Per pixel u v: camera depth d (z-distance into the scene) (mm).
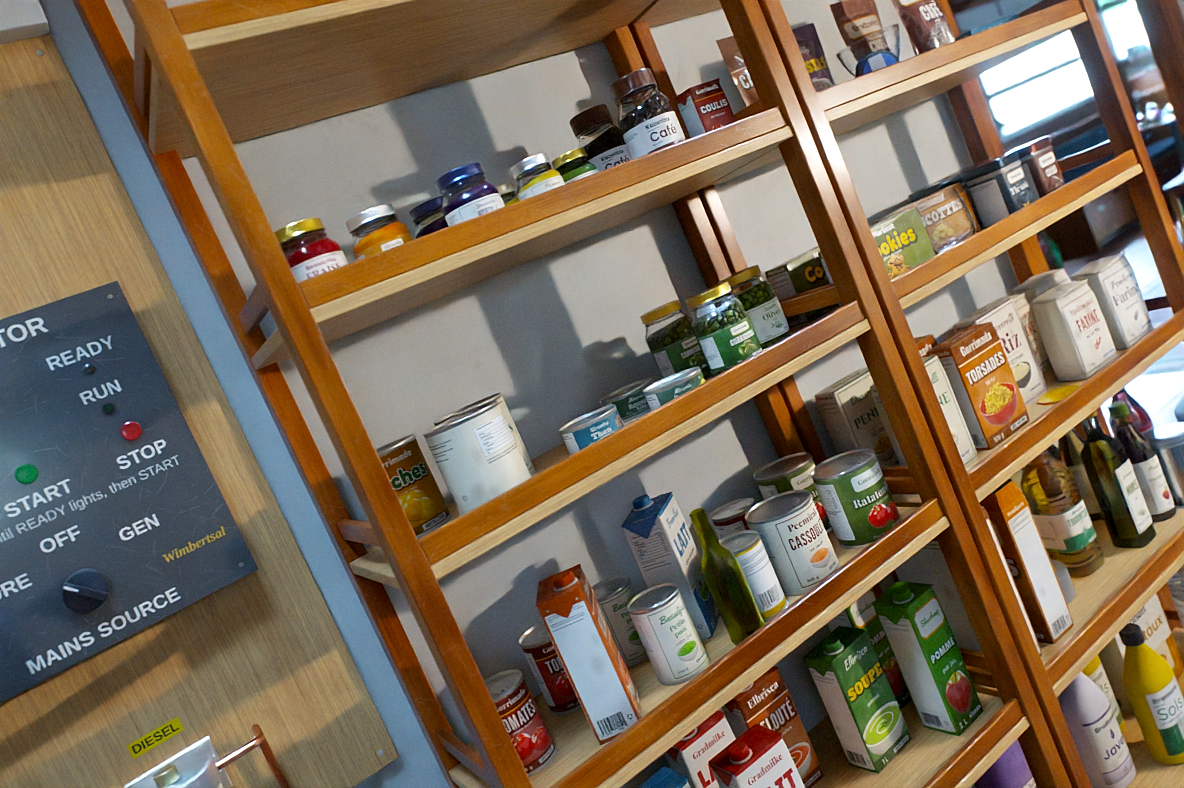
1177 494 1662
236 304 1100
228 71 933
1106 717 1557
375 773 1169
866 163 1723
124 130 1112
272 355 1000
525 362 1335
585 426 1136
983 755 1242
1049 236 7010
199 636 1073
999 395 1449
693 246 1473
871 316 1226
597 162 1289
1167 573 1488
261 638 1105
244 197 853
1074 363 1560
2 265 1020
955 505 1263
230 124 1085
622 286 1431
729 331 1200
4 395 959
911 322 1733
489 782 1000
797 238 1618
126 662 1035
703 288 1506
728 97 1578
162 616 1006
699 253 1468
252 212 855
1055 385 1601
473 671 907
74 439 985
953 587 1421
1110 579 1536
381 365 1232
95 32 1059
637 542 1204
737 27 1203
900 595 1306
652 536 1195
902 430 1259
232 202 847
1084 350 1553
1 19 1019
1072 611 1493
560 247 1343
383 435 1223
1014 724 1278
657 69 1443
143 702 1038
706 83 1237
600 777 967
